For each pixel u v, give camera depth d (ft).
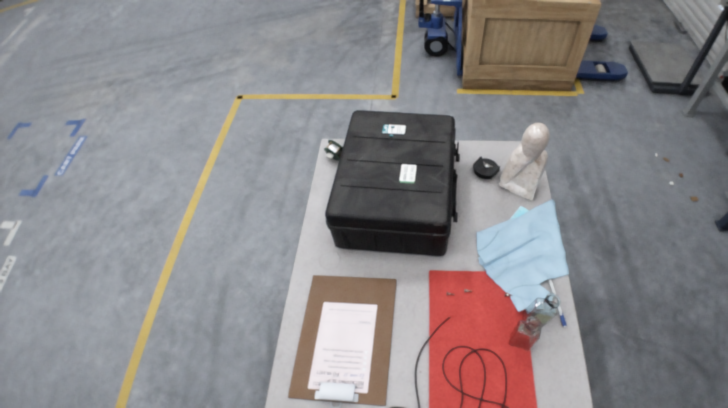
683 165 7.776
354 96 9.050
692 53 10.163
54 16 12.182
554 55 8.430
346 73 9.560
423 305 3.411
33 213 7.190
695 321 5.879
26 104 9.286
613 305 6.082
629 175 7.624
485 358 3.131
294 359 3.148
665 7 11.644
